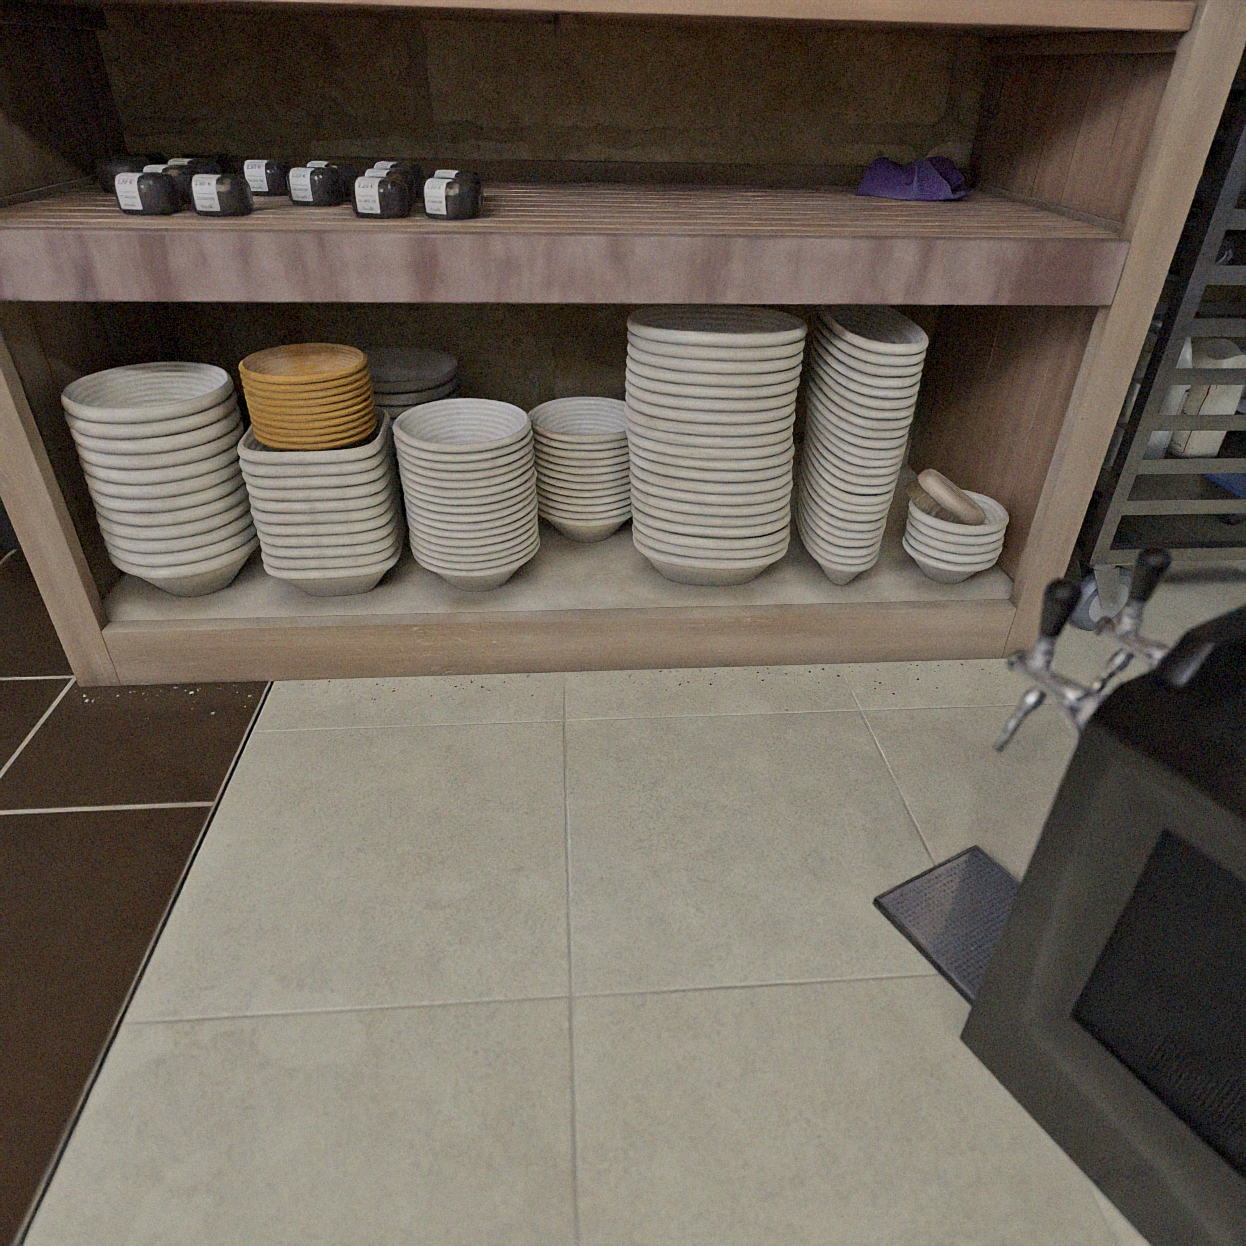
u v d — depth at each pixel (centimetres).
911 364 118.4
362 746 121.5
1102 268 109.5
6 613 148.0
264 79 142.7
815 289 108.0
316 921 96.7
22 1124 77.7
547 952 94.0
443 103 146.5
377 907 98.5
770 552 134.3
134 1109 79.0
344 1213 72.3
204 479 122.2
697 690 134.1
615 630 133.6
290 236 99.9
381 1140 77.3
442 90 145.4
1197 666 61.6
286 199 123.1
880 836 109.4
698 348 116.6
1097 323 115.4
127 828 107.6
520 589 139.2
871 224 115.4
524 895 100.4
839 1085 82.4
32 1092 80.1
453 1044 84.9
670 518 131.3
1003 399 147.0
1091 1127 73.5
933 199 137.2
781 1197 74.1
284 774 116.4
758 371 118.1
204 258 100.4
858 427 124.5
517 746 122.2
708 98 149.4
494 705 129.9
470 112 147.6
